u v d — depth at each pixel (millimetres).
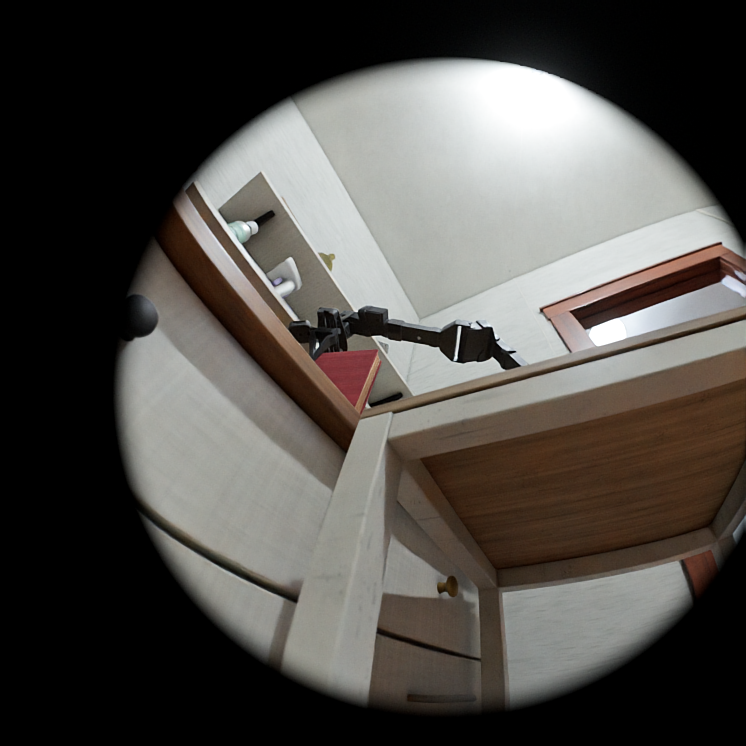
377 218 1986
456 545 387
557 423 237
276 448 269
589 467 332
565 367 246
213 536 186
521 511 396
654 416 279
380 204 1928
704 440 301
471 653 459
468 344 658
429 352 1922
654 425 287
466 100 1527
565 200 1870
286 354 281
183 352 210
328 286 966
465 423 240
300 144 1444
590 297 1512
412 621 356
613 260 1754
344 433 347
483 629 457
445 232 2038
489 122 1604
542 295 1814
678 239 1600
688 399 264
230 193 868
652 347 224
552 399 222
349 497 215
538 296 1828
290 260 846
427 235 2054
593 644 528
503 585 506
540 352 1384
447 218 1979
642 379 207
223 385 237
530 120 1581
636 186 1769
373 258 1941
